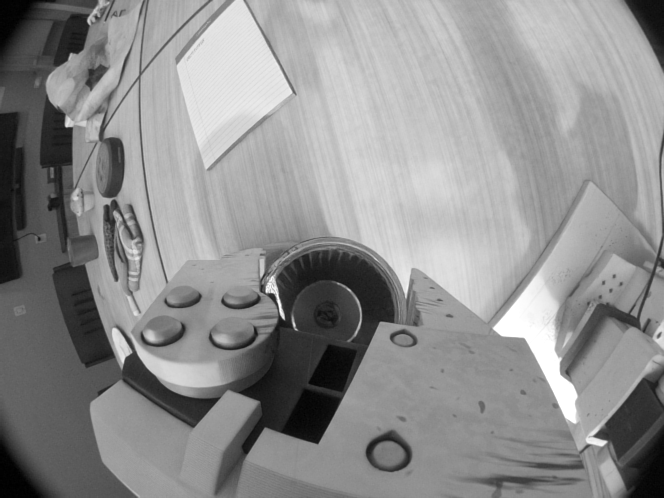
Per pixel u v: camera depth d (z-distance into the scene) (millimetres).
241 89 243
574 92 125
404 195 204
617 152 117
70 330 735
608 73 102
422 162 193
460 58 160
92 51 373
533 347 165
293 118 232
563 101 132
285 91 222
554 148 145
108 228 387
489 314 190
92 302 864
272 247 258
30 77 945
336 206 231
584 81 117
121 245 387
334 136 219
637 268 104
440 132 182
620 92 101
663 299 66
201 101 272
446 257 198
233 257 96
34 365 992
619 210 118
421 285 81
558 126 139
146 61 334
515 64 142
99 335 848
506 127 159
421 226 203
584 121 127
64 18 969
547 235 160
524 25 127
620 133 111
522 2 119
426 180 194
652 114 86
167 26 298
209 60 257
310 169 234
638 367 52
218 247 306
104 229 387
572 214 139
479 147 172
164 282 387
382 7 173
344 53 198
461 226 189
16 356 857
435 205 195
